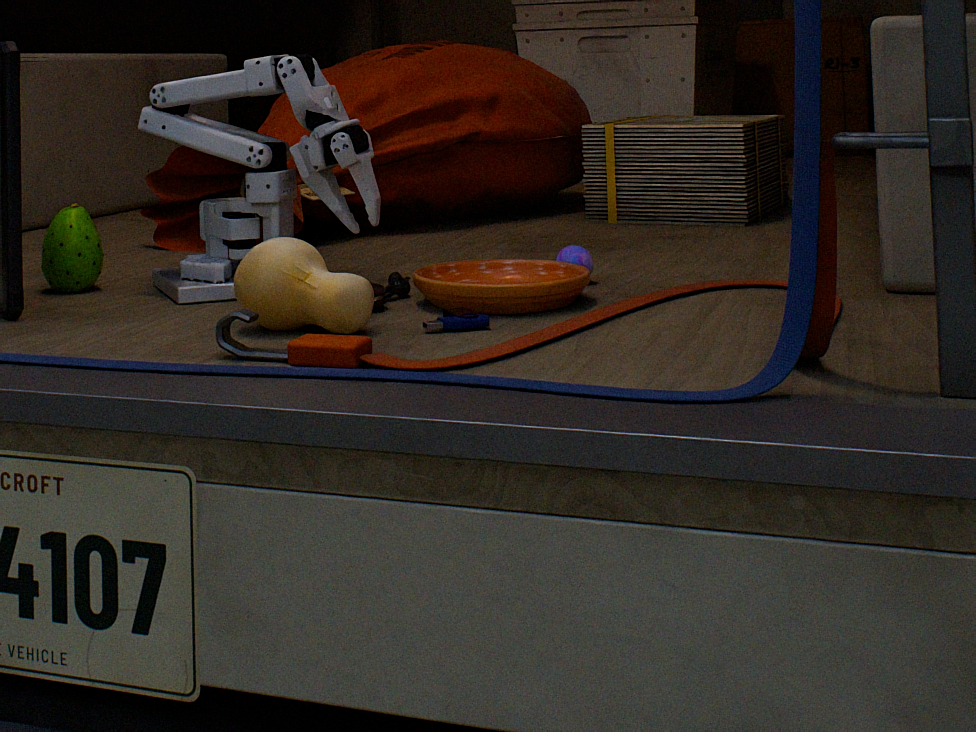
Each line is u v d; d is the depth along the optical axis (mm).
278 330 1119
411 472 832
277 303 1098
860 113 2934
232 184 1721
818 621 745
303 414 855
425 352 1028
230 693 1746
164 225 1680
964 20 854
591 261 1322
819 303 909
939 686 723
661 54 2390
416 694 826
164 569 889
